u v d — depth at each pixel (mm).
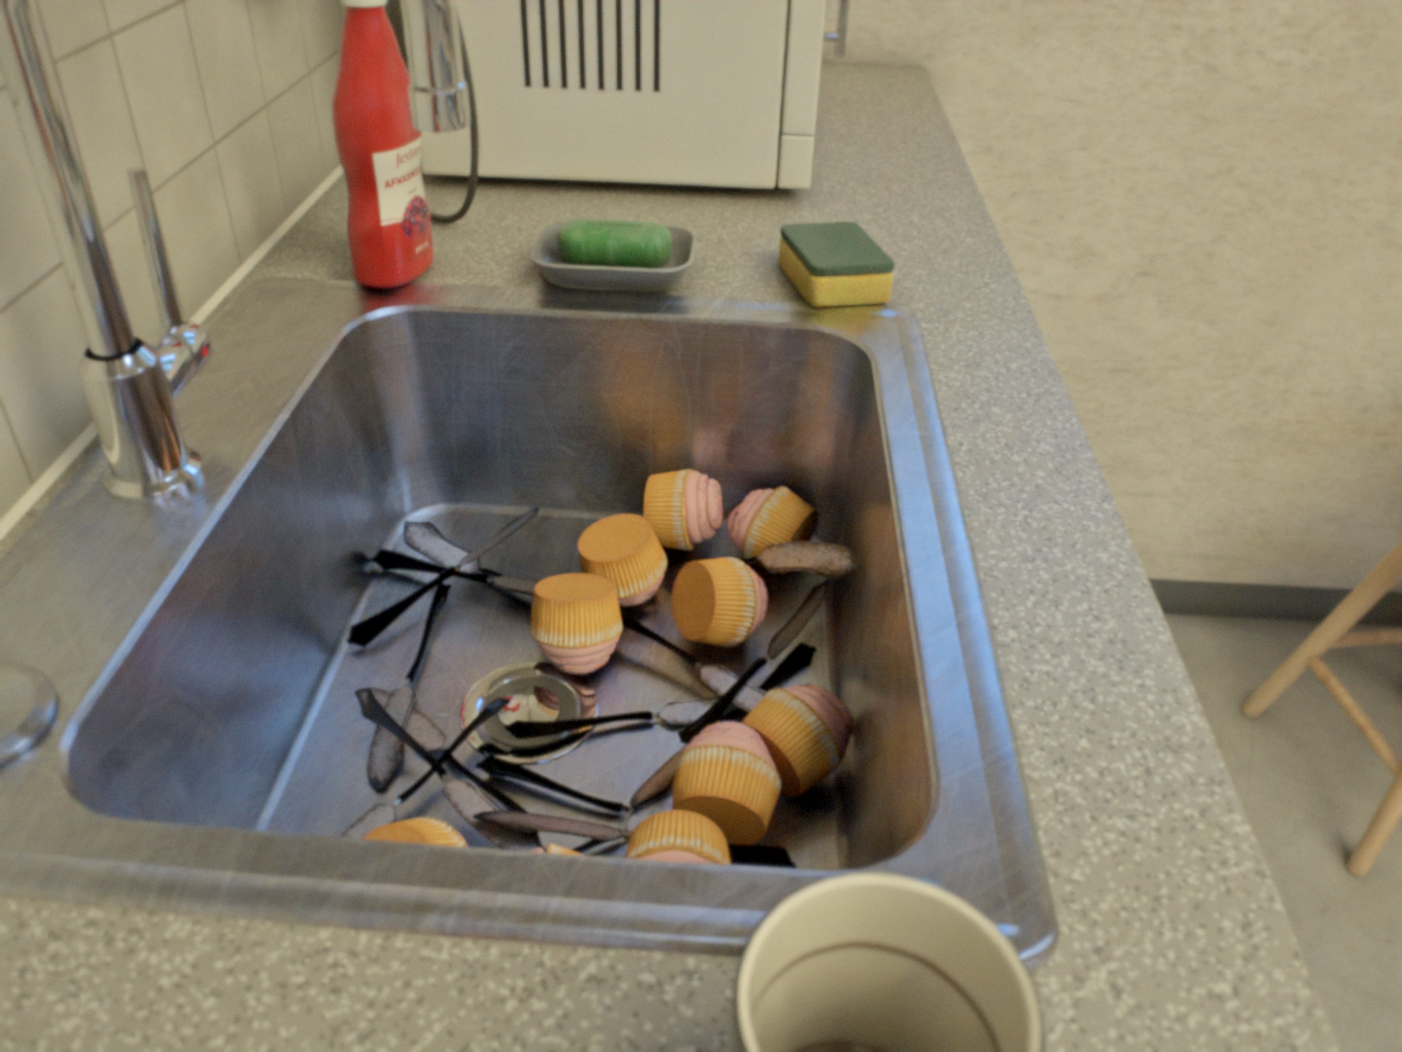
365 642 750
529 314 792
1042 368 745
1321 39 1345
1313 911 1439
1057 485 631
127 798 500
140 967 375
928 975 317
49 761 444
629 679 734
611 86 930
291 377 705
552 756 676
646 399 823
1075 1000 375
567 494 873
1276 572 1858
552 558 835
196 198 760
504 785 658
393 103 750
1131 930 397
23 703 460
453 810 642
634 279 809
